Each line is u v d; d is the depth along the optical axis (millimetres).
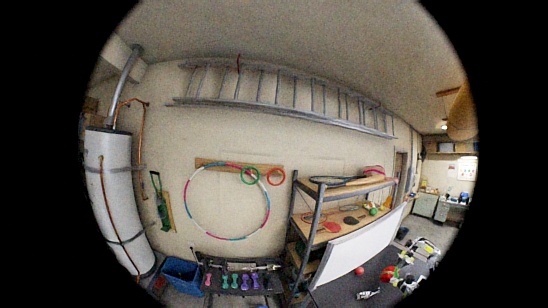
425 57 302
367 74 873
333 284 475
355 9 301
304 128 1045
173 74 756
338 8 337
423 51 273
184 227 736
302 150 1034
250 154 928
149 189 664
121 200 316
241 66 783
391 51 479
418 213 1633
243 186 904
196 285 445
